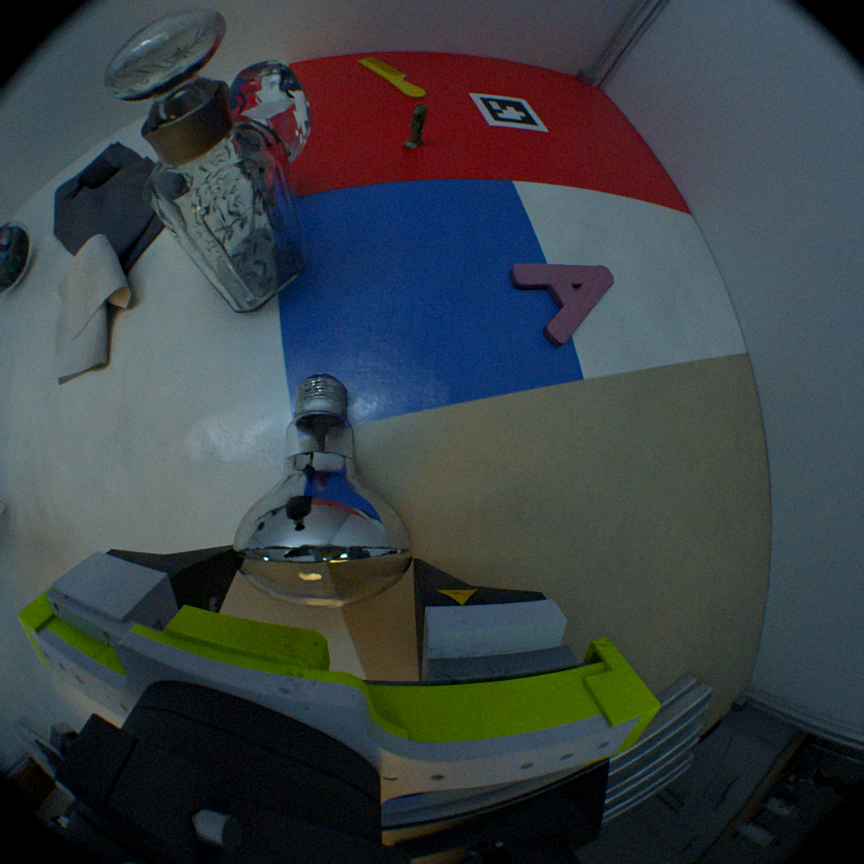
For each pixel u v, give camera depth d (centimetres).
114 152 15.2
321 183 19.7
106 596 5.7
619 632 20.7
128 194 15.2
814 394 18.7
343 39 19.1
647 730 17.2
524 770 5.1
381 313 19.6
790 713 14.1
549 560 20.1
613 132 26.6
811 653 15.6
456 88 23.1
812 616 17.2
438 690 6.8
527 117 24.0
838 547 15.6
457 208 21.3
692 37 10.2
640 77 21.4
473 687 7.0
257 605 16.8
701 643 22.3
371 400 19.1
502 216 21.9
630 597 21.0
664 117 22.7
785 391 22.3
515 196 22.3
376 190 20.4
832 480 17.1
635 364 22.7
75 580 5.5
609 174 24.9
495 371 20.6
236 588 16.6
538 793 13.9
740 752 30.0
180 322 17.3
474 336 20.5
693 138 21.0
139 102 14.1
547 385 21.1
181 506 16.5
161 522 16.1
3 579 10.1
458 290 20.6
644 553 21.5
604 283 21.9
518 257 21.7
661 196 26.3
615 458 21.6
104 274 13.5
